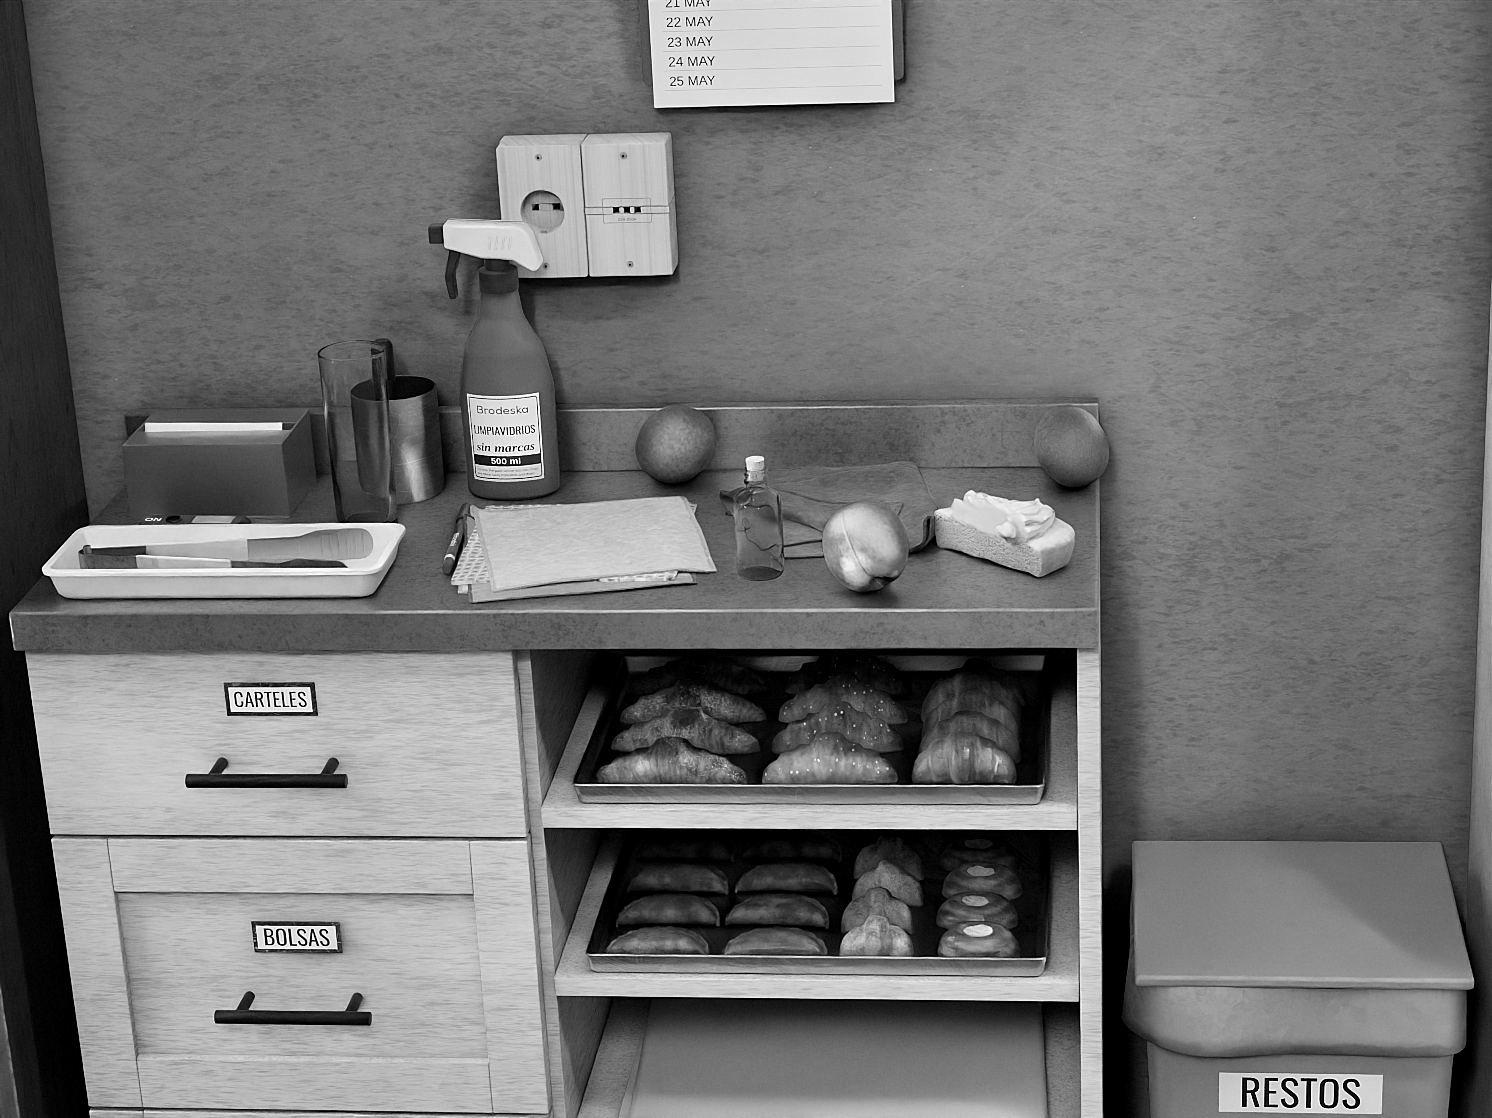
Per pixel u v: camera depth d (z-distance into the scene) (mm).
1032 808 2515
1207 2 2600
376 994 2642
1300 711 2819
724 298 2740
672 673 2757
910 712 2704
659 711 2696
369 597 2513
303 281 2778
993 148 2665
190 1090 2688
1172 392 2725
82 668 2552
